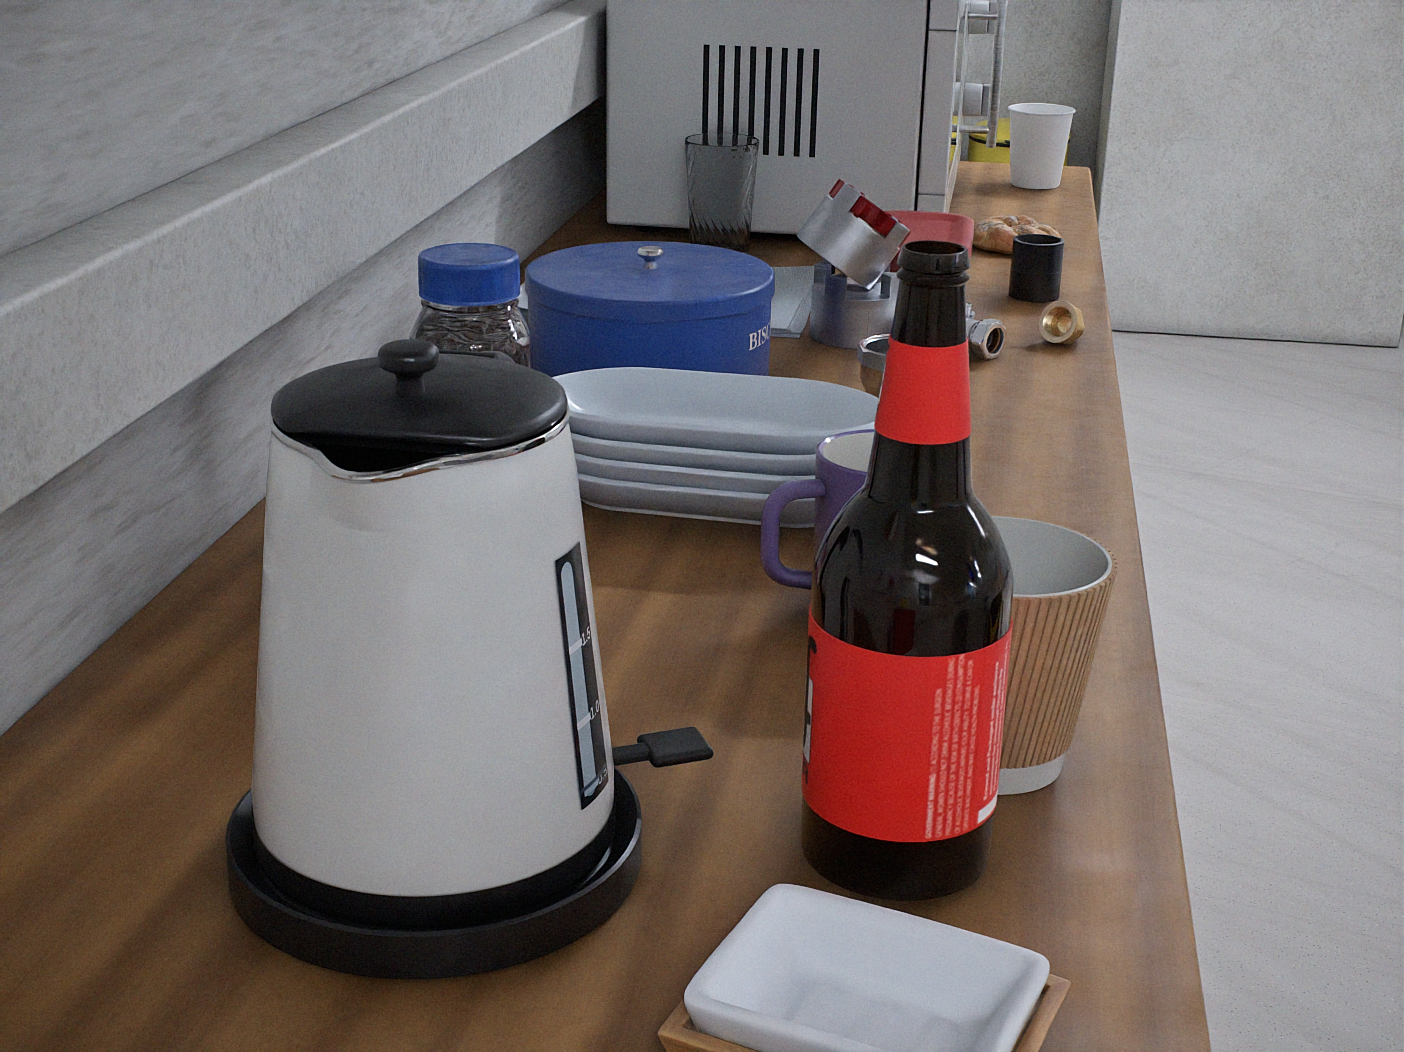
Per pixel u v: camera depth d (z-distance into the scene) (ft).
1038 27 16.964
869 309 5.149
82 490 3.249
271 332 4.035
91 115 3.178
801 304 5.552
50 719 3.076
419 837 2.392
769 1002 2.269
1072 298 5.750
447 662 2.334
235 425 3.882
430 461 2.250
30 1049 2.287
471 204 5.468
